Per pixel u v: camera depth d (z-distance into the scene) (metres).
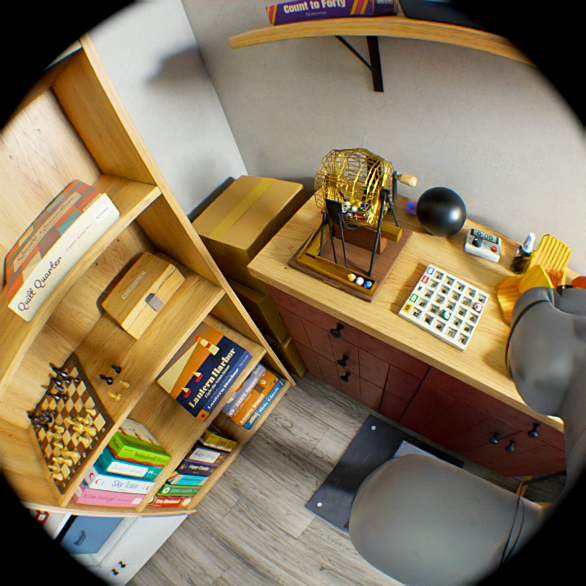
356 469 1.170
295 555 0.991
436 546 0.092
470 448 0.870
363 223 0.570
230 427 1.322
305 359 1.212
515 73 0.311
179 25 0.571
